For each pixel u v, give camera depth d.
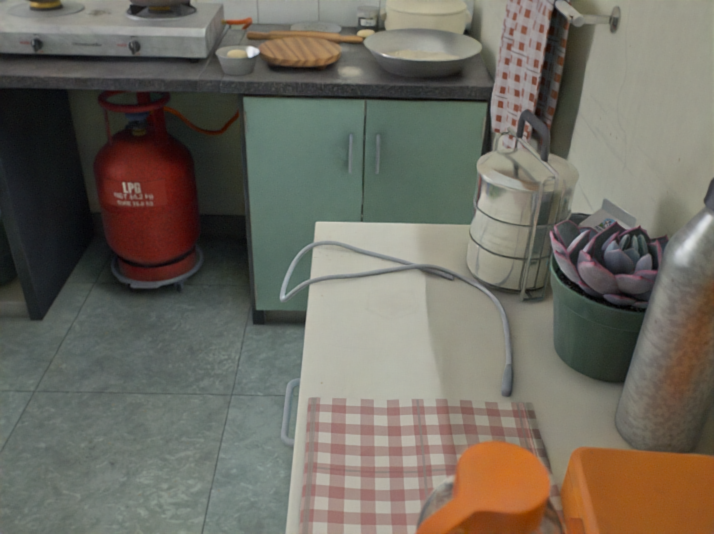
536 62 1.241
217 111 2.525
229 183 2.675
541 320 0.861
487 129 1.965
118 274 2.390
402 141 1.962
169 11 2.028
